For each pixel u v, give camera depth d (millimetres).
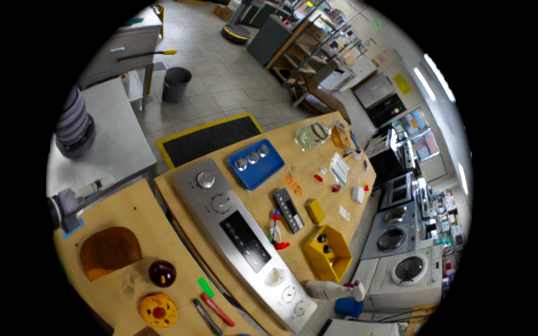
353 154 1325
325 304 1773
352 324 1398
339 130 1283
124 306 298
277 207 739
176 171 555
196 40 2140
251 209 668
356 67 5632
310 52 2393
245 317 1268
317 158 1038
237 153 682
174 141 1465
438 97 2676
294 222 723
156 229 429
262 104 2349
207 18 2642
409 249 1750
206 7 2911
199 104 1756
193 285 429
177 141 1483
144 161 595
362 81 6168
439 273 1059
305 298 599
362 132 4705
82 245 261
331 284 590
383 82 5135
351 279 2182
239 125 1963
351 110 4937
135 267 360
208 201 534
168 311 344
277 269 581
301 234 763
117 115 565
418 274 1289
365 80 5806
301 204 825
